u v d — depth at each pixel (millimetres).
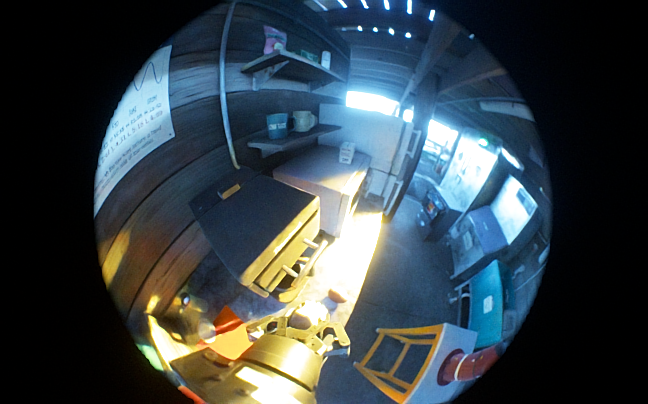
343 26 267
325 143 859
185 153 223
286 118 397
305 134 486
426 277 1236
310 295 426
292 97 512
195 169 277
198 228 343
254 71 257
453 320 690
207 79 151
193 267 330
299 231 238
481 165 898
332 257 551
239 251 163
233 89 254
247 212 220
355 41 491
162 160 155
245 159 460
